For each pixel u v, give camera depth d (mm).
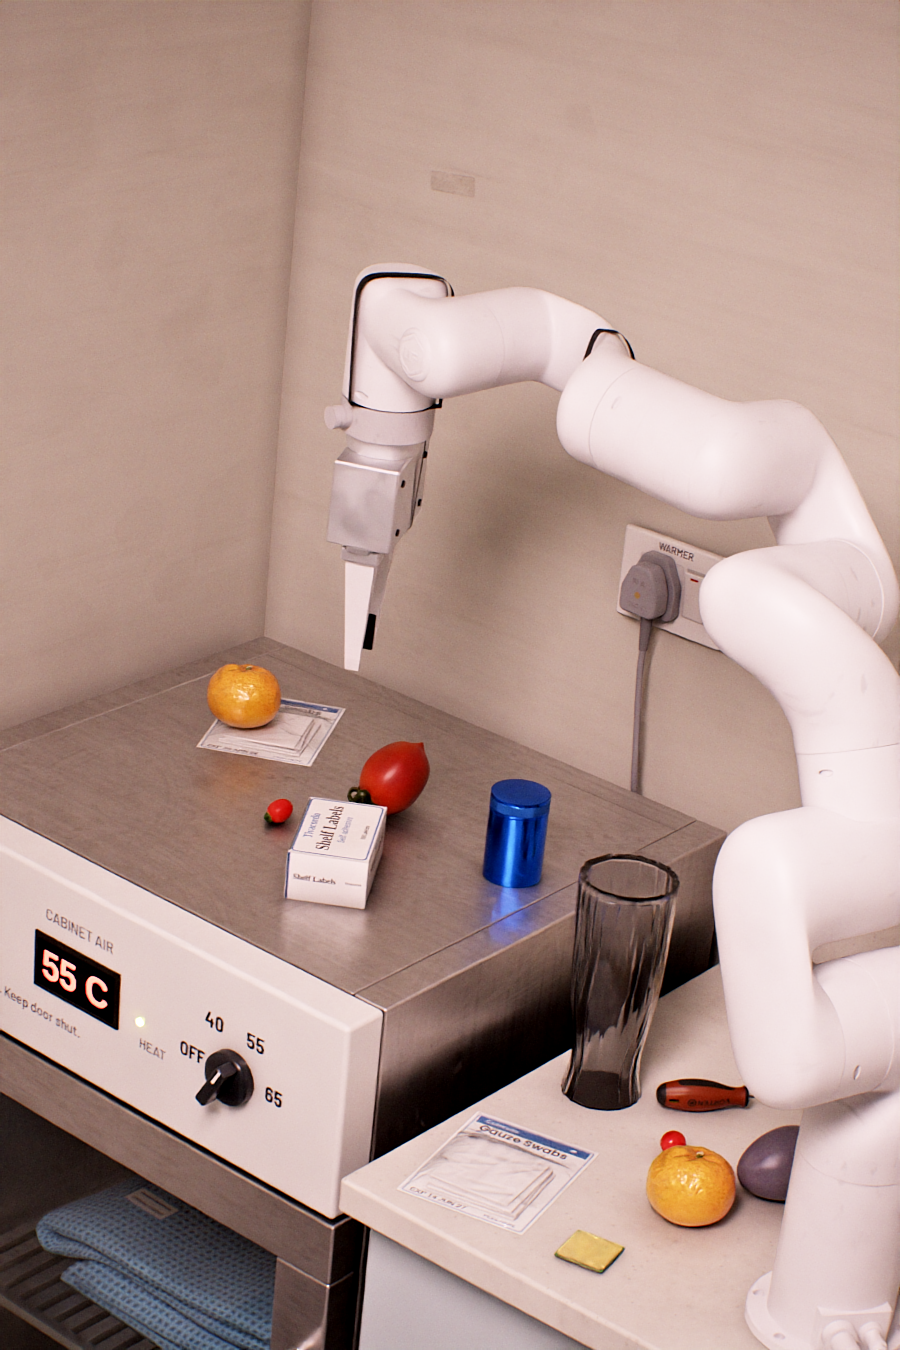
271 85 2700
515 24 2554
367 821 2452
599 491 2635
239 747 2670
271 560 2937
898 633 2461
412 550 2806
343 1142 2266
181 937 2328
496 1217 2170
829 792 1931
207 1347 2637
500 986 2374
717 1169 2162
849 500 2039
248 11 2639
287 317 2833
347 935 2357
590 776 2681
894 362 2391
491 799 2447
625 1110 2330
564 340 2185
